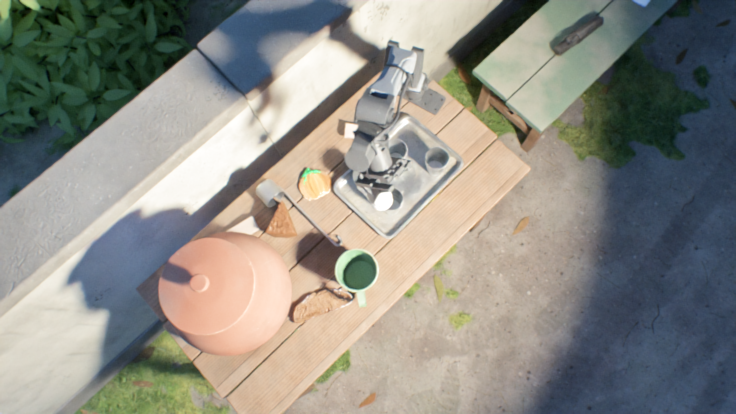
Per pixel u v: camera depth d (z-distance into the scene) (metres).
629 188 2.354
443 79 2.551
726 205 2.309
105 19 2.179
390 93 1.133
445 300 2.267
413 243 1.571
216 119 1.383
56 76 2.192
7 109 2.271
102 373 2.124
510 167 1.618
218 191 1.719
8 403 1.732
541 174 2.394
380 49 1.822
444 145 1.627
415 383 2.183
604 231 2.309
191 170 1.503
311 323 1.525
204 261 1.239
